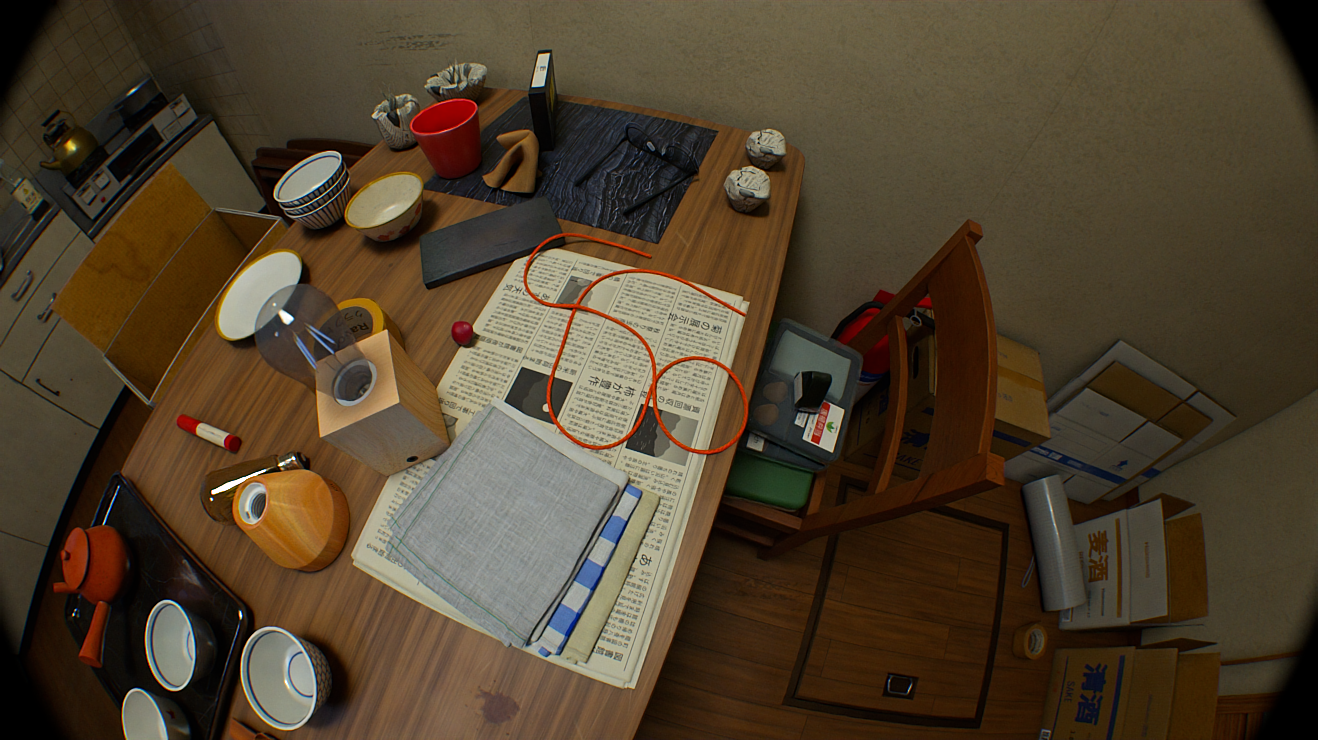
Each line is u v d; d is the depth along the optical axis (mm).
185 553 278
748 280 515
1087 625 762
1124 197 473
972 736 735
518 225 526
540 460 373
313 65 817
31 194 447
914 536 1038
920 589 963
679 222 560
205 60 829
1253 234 327
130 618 231
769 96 650
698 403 428
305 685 251
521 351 448
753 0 516
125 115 746
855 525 534
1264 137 217
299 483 305
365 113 943
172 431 363
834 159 706
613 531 349
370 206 520
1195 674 434
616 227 549
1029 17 359
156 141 872
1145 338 646
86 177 649
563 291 490
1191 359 599
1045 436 725
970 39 431
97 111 725
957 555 1006
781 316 1131
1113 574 749
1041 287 712
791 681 854
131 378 467
